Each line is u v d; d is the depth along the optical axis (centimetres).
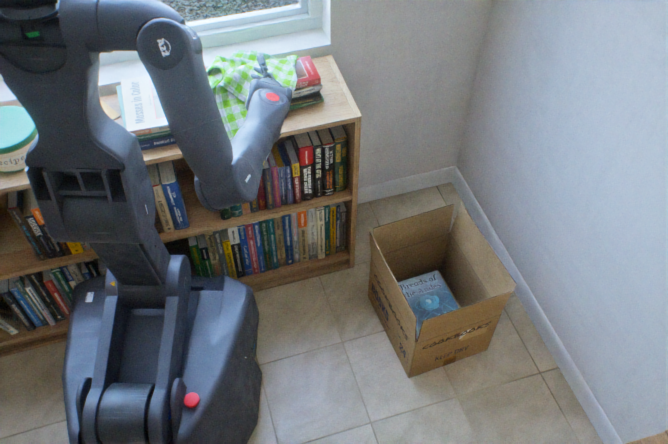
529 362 223.2
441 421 210.2
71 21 110.2
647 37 148.5
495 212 243.9
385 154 251.6
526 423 209.9
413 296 224.6
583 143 180.4
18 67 116.7
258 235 219.6
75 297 195.3
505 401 214.5
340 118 187.1
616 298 182.6
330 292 240.9
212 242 216.1
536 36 190.9
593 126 174.4
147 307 180.5
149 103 179.5
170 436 172.6
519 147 215.0
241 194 117.1
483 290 213.8
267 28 203.8
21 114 174.3
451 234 225.7
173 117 112.4
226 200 118.8
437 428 208.7
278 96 143.5
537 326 230.1
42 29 114.4
